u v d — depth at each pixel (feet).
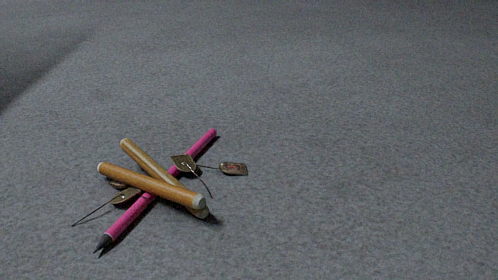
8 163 1.180
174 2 3.649
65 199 1.024
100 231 0.917
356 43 2.355
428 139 1.303
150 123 1.415
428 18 3.148
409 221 0.940
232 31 2.593
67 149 1.256
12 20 3.298
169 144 1.282
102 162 1.094
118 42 2.409
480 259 0.814
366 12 3.252
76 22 3.018
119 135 1.338
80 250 0.860
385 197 1.028
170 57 2.102
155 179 0.994
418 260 0.825
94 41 2.456
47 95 1.670
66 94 1.674
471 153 1.220
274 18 2.956
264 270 0.816
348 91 1.673
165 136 1.329
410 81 1.793
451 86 1.749
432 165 1.161
